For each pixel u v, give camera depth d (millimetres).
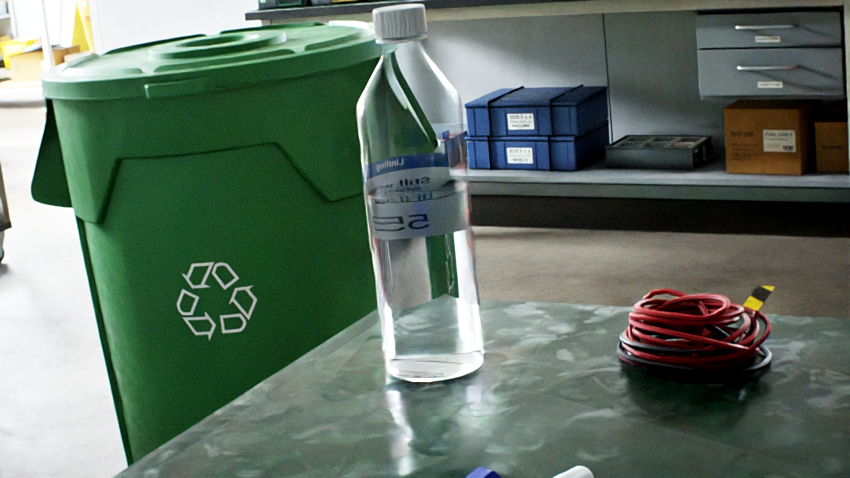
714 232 4012
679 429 683
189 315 2275
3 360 3489
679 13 4296
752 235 3933
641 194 4539
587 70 4511
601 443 677
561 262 3870
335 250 2317
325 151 2249
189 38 2716
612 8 3643
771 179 3770
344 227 2325
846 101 4103
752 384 731
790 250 3737
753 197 4344
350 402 772
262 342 2289
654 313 764
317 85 2216
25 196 5779
